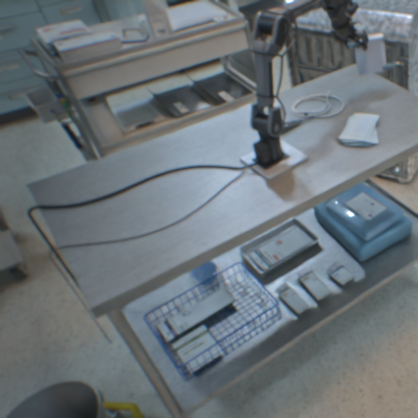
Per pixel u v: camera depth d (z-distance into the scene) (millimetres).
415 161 2940
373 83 2020
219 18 2543
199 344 1809
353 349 2135
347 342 2163
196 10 2668
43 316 2348
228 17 2611
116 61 2265
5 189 3091
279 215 1435
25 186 3107
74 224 1432
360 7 2466
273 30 1403
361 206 2170
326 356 2115
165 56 2396
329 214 2210
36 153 3379
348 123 1755
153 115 2692
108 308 1231
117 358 2158
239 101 2759
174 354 1803
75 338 2247
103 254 1336
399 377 2028
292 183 1539
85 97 2271
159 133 2564
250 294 1996
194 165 1617
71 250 1353
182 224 1414
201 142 1734
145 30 2457
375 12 2429
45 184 1579
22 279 2528
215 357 1785
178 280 2070
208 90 2886
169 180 1574
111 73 2288
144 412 1969
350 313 2279
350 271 2067
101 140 2476
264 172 1569
